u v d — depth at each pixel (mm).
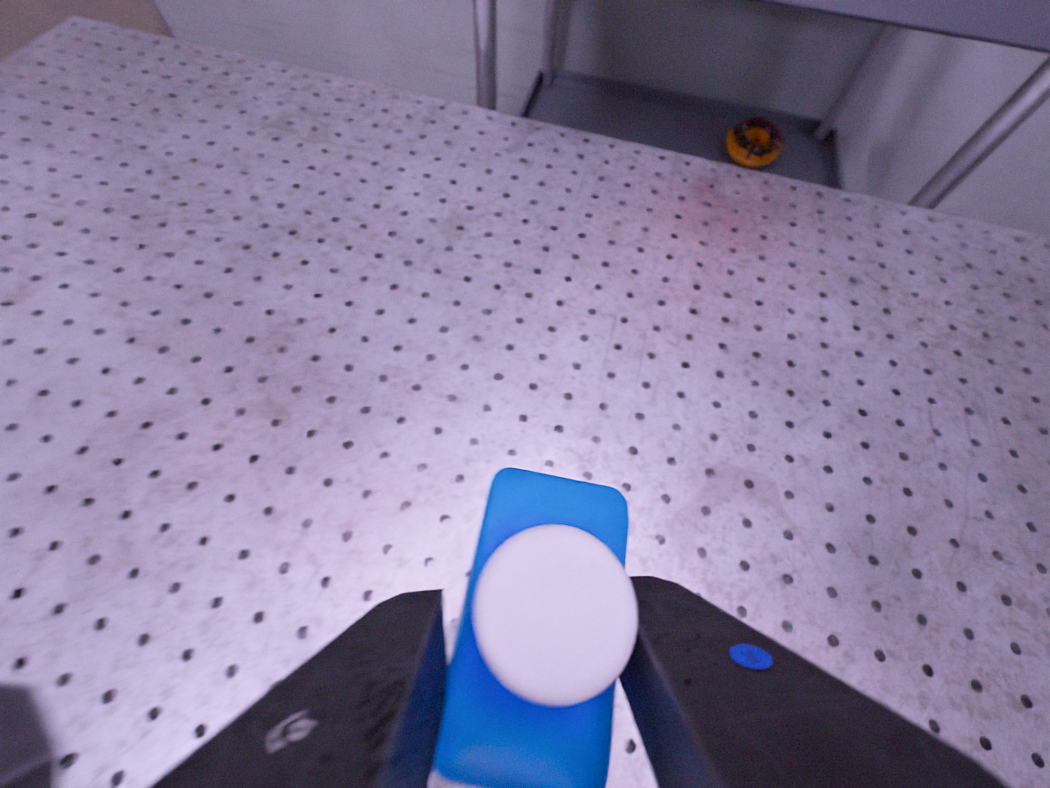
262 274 343
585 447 291
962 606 257
